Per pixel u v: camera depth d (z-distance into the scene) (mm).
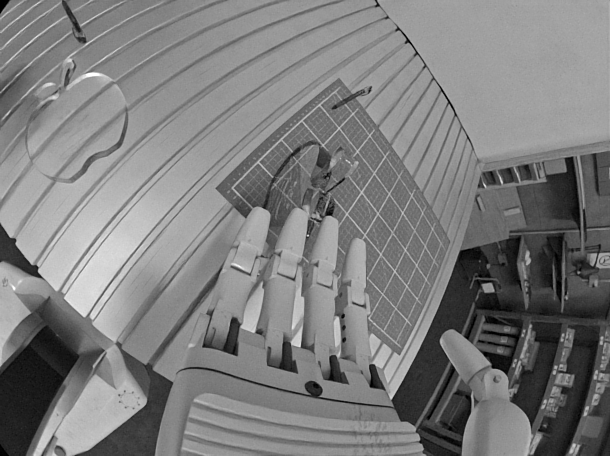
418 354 1680
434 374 1818
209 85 292
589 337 1368
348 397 71
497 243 1851
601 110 323
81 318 466
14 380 179
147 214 250
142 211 247
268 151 330
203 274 281
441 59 561
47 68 164
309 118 368
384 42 503
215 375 56
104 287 217
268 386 61
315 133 373
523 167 695
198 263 278
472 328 2228
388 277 440
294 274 116
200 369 57
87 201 220
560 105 413
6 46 111
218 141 297
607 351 932
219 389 52
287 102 362
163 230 259
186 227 273
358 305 126
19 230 164
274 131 336
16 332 252
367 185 423
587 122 379
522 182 736
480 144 691
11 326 305
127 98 234
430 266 516
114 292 223
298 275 116
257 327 92
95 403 407
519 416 55
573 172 1012
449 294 1932
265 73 335
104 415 413
